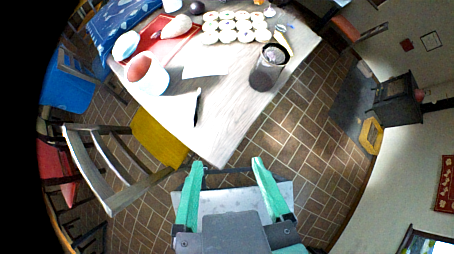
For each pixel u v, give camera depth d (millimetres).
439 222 461
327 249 1328
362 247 1010
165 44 315
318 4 1328
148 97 301
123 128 397
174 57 332
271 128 1226
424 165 928
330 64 1559
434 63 854
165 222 822
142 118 487
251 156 1149
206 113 369
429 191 735
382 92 1497
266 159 1191
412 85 1021
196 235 64
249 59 424
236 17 402
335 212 1424
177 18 262
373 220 1142
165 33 271
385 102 1360
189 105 352
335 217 1423
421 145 1069
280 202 114
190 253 51
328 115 1461
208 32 358
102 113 605
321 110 1431
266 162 1189
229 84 397
